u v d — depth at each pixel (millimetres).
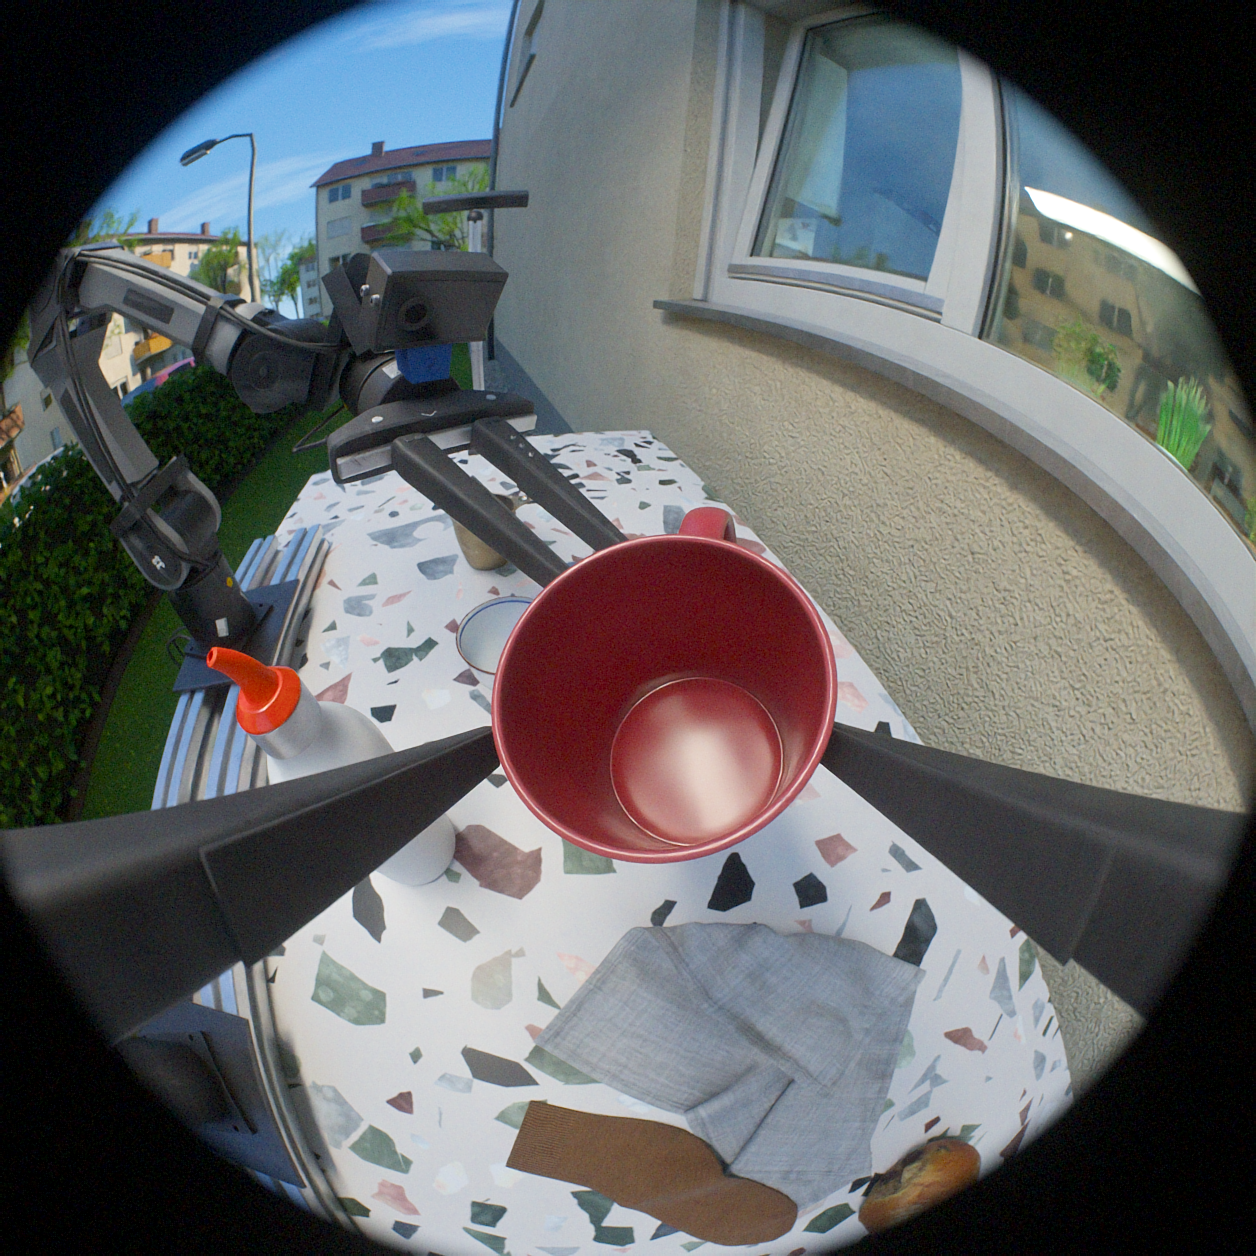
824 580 611
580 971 197
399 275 121
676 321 822
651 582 125
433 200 369
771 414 633
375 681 342
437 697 338
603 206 972
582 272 1313
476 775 87
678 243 718
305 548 418
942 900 214
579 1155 93
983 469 313
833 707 75
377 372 186
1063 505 229
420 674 354
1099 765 199
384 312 134
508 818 270
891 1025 147
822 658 82
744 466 746
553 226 1537
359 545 492
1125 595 174
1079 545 220
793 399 573
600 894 236
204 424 1798
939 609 413
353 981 163
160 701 957
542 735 117
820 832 270
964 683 386
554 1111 120
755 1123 109
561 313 1705
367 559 470
